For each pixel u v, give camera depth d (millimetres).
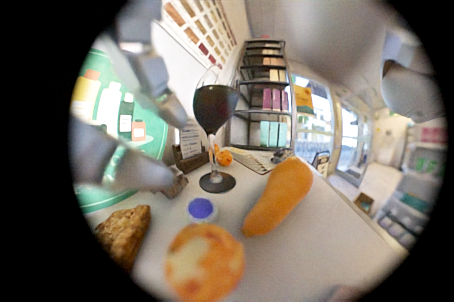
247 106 1076
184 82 123
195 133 165
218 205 69
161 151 67
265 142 526
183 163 108
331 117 1285
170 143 124
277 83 450
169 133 119
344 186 607
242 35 272
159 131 65
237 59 422
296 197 57
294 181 68
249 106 1121
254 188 125
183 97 147
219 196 89
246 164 222
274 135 517
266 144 527
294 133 463
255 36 488
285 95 480
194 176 117
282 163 99
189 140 143
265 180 154
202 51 105
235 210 68
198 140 179
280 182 72
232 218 53
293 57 949
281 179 75
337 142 1145
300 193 60
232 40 212
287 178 73
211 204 58
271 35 443
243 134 999
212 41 104
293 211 63
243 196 101
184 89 137
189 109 195
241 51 413
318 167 861
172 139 133
